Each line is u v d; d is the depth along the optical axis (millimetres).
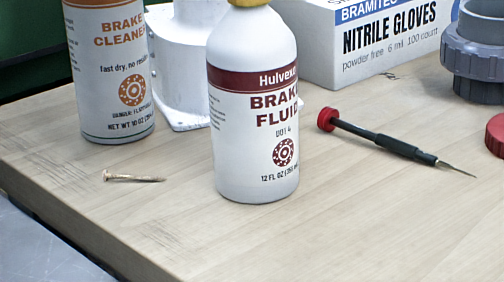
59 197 699
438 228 663
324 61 876
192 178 727
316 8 857
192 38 792
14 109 842
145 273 637
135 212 679
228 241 645
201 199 697
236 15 633
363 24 879
